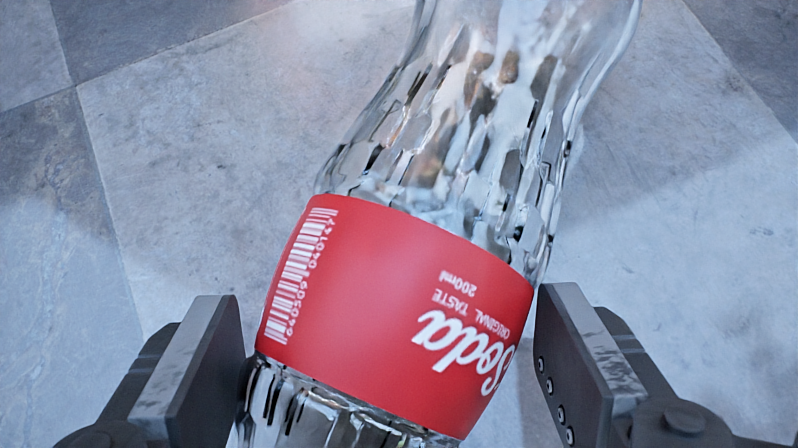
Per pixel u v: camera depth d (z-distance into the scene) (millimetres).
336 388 97
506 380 141
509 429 137
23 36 189
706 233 151
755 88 165
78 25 189
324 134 169
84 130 174
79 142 173
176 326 111
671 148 160
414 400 98
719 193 154
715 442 76
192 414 90
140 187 166
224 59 181
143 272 157
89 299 155
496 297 104
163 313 152
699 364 139
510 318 108
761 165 157
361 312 98
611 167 159
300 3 187
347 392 97
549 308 113
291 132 170
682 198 155
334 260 102
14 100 180
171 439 85
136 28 187
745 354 139
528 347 143
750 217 152
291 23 184
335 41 180
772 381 137
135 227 162
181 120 174
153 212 163
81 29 189
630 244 151
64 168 170
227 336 110
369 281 99
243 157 168
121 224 162
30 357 150
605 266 149
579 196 157
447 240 101
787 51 169
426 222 101
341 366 97
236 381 116
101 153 171
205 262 157
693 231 151
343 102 172
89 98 179
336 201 108
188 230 160
